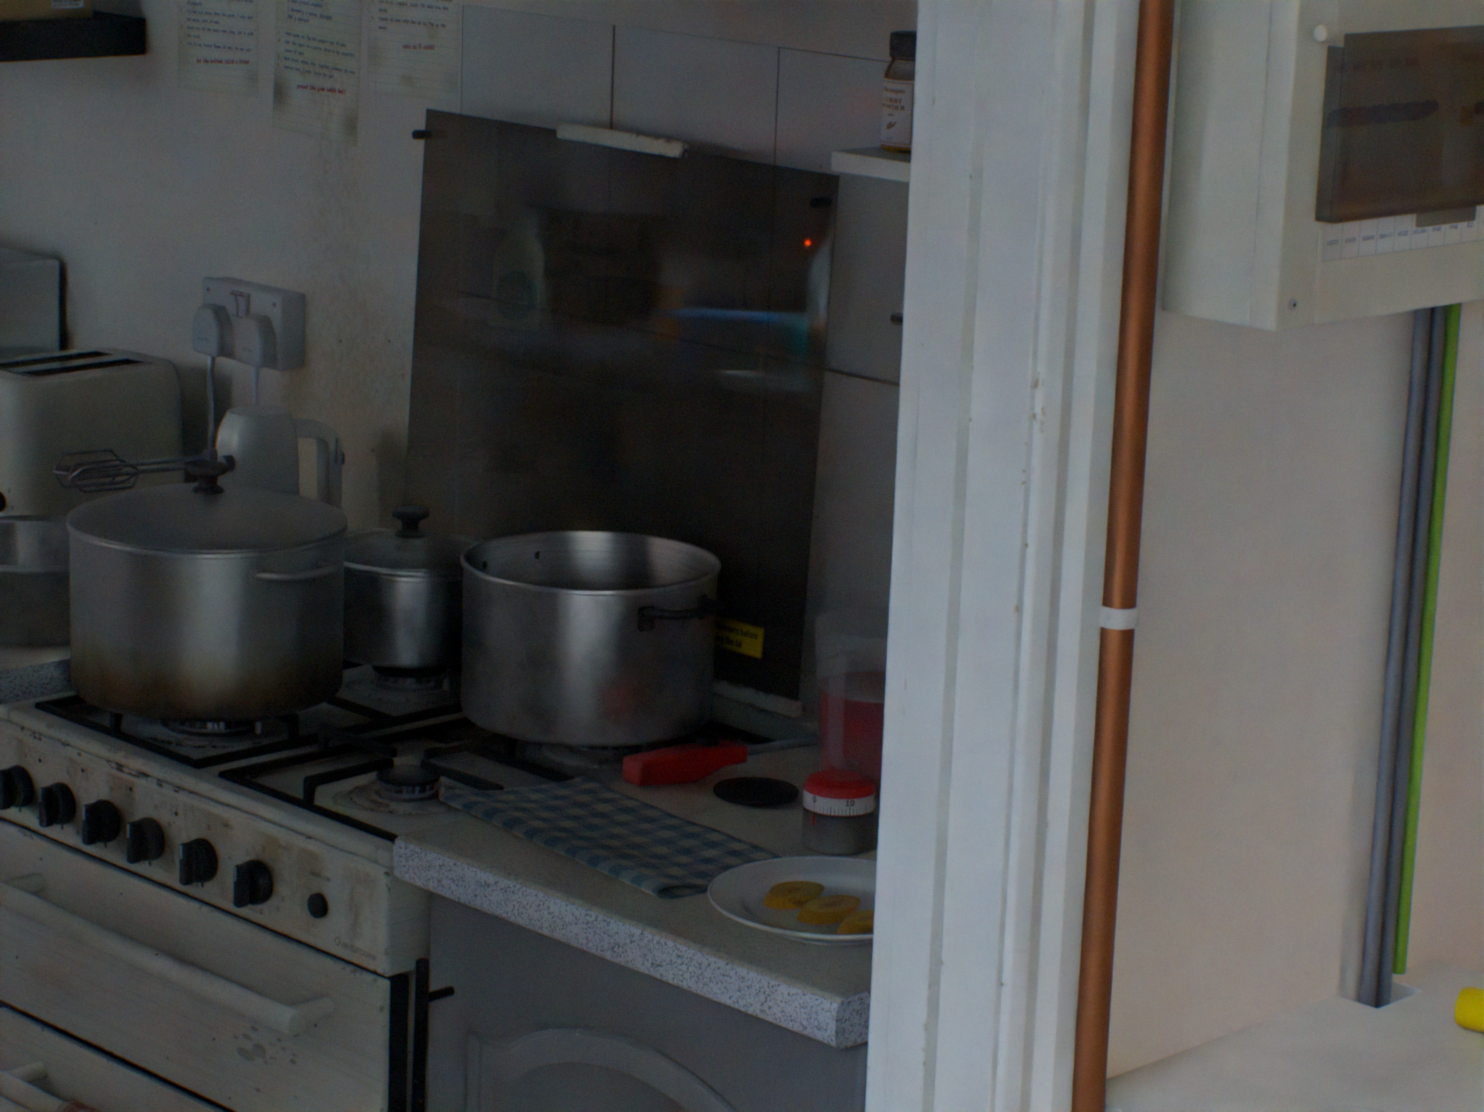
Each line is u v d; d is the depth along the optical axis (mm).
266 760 3426
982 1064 2253
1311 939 2474
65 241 4411
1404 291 2255
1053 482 2168
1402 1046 2415
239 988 3248
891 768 2272
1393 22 2193
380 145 3970
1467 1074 2370
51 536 3847
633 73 3674
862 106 3461
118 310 4354
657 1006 2971
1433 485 2438
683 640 3413
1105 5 2115
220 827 3326
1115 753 2227
